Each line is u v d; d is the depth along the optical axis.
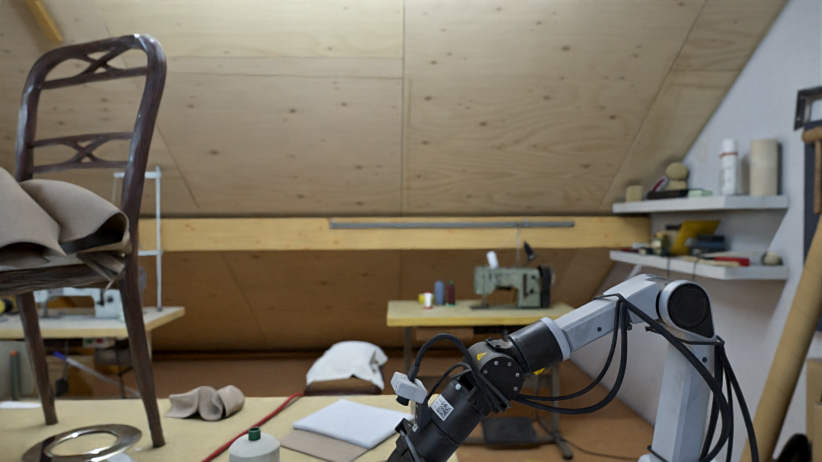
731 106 2.446
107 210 0.808
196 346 4.782
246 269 3.687
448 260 3.652
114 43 1.123
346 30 2.150
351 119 2.551
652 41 2.228
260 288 3.917
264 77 2.333
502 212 3.206
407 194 3.039
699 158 2.705
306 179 2.909
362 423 1.180
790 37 2.081
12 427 1.201
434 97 2.450
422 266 3.711
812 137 1.849
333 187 2.972
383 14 2.095
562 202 3.138
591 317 0.641
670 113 2.569
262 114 2.511
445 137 2.667
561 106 2.515
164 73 1.061
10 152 2.681
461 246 3.175
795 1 2.054
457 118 2.562
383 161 2.804
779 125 2.143
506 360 0.608
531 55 2.271
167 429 1.185
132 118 2.511
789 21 2.085
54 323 2.474
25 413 1.289
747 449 1.740
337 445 1.089
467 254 3.594
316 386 2.772
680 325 0.632
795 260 2.061
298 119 2.543
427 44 2.213
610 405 3.555
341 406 1.289
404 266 3.705
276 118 2.534
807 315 1.677
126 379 4.196
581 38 2.207
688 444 0.658
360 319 4.398
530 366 0.622
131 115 2.496
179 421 1.232
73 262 0.898
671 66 2.337
